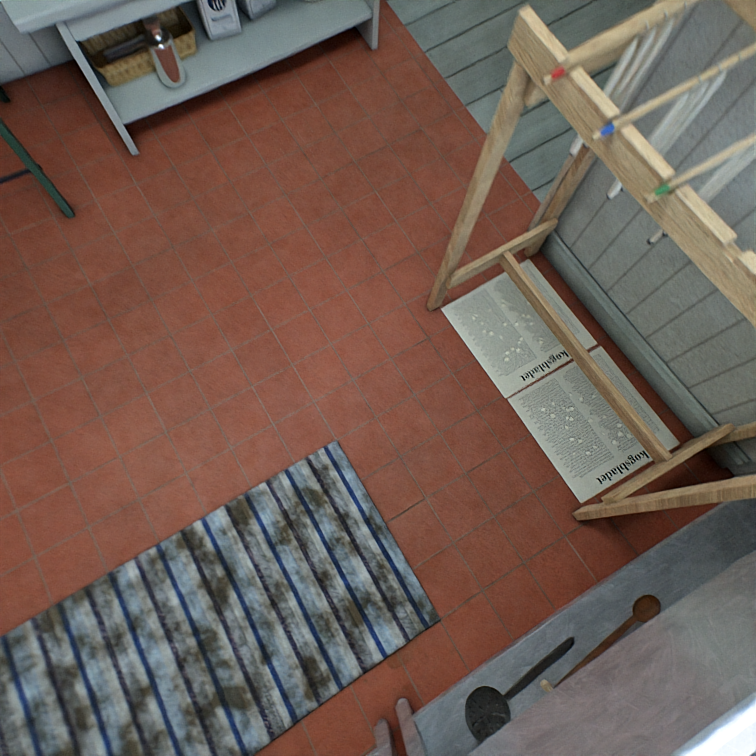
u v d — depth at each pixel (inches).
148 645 56.24
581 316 69.07
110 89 71.82
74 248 70.78
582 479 62.46
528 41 34.38
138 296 68.85
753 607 32.18
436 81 80.63
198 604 57.43
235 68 73.48
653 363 63.96
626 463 63.16
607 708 30.57
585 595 51.37
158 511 60.55
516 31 34.89
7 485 61.28
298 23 76.08
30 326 67.26
